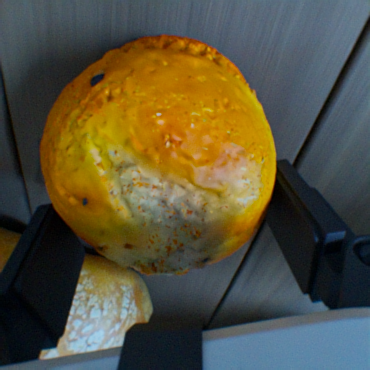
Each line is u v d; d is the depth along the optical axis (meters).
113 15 0.106
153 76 0.067
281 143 0.134
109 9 0.105
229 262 0.193
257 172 0.071
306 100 0.120
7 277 0.074
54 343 0.086
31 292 0.077
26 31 0.112
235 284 0.208
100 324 0.154
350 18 0.101
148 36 0.106
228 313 0.235
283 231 0.095
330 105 0.122
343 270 0.062
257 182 0.072
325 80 0.115
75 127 0.069
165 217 0.072
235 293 0.216
